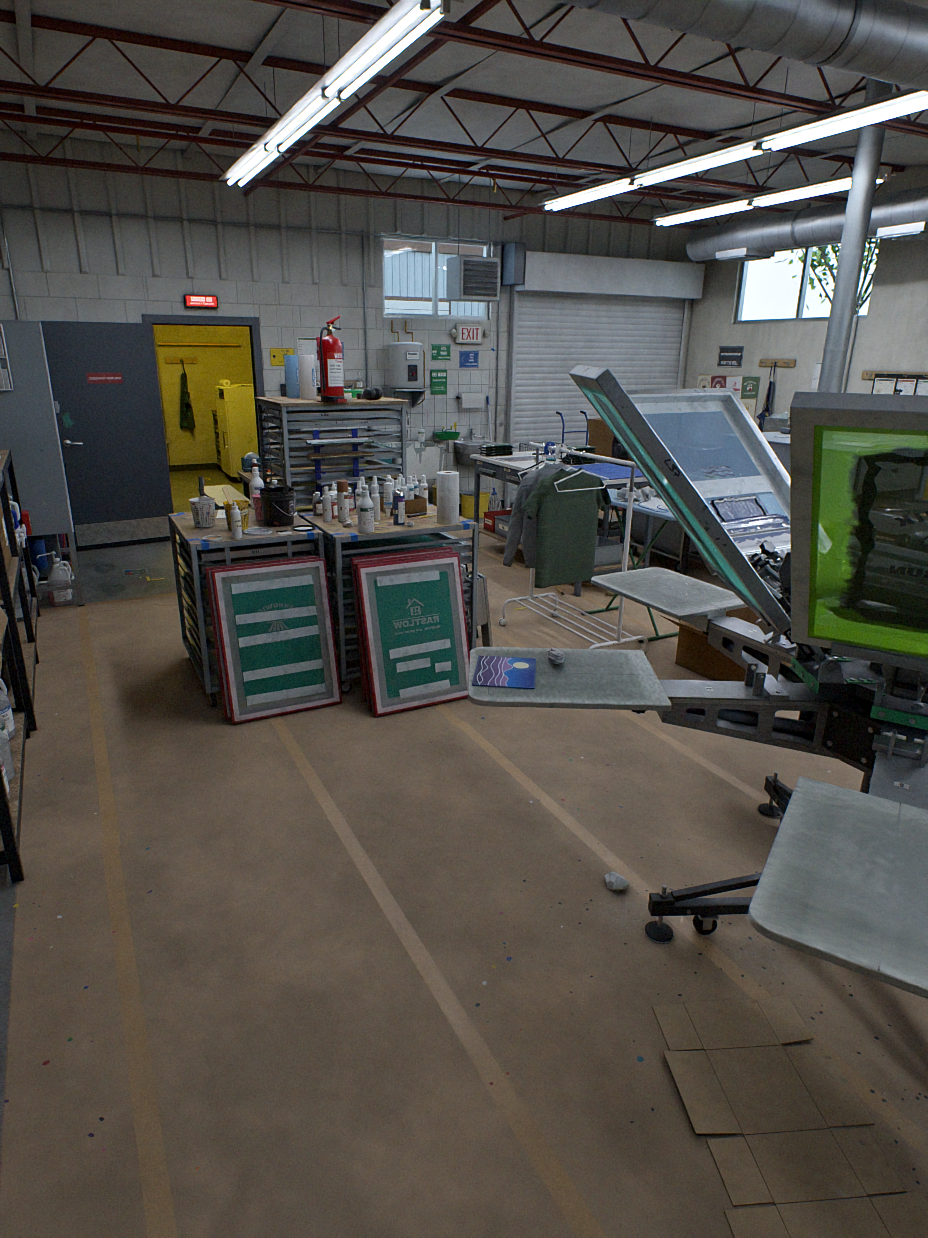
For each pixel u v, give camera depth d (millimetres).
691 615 2805
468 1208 1692
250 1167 1774
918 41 2848
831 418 1237
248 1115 1894
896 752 1895
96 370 6831
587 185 6707
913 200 6044
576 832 3023
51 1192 1718
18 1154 1799
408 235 7886
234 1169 1769
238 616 3828
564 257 8361
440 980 2306
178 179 6769
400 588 3980
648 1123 1883
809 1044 2101
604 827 3057
